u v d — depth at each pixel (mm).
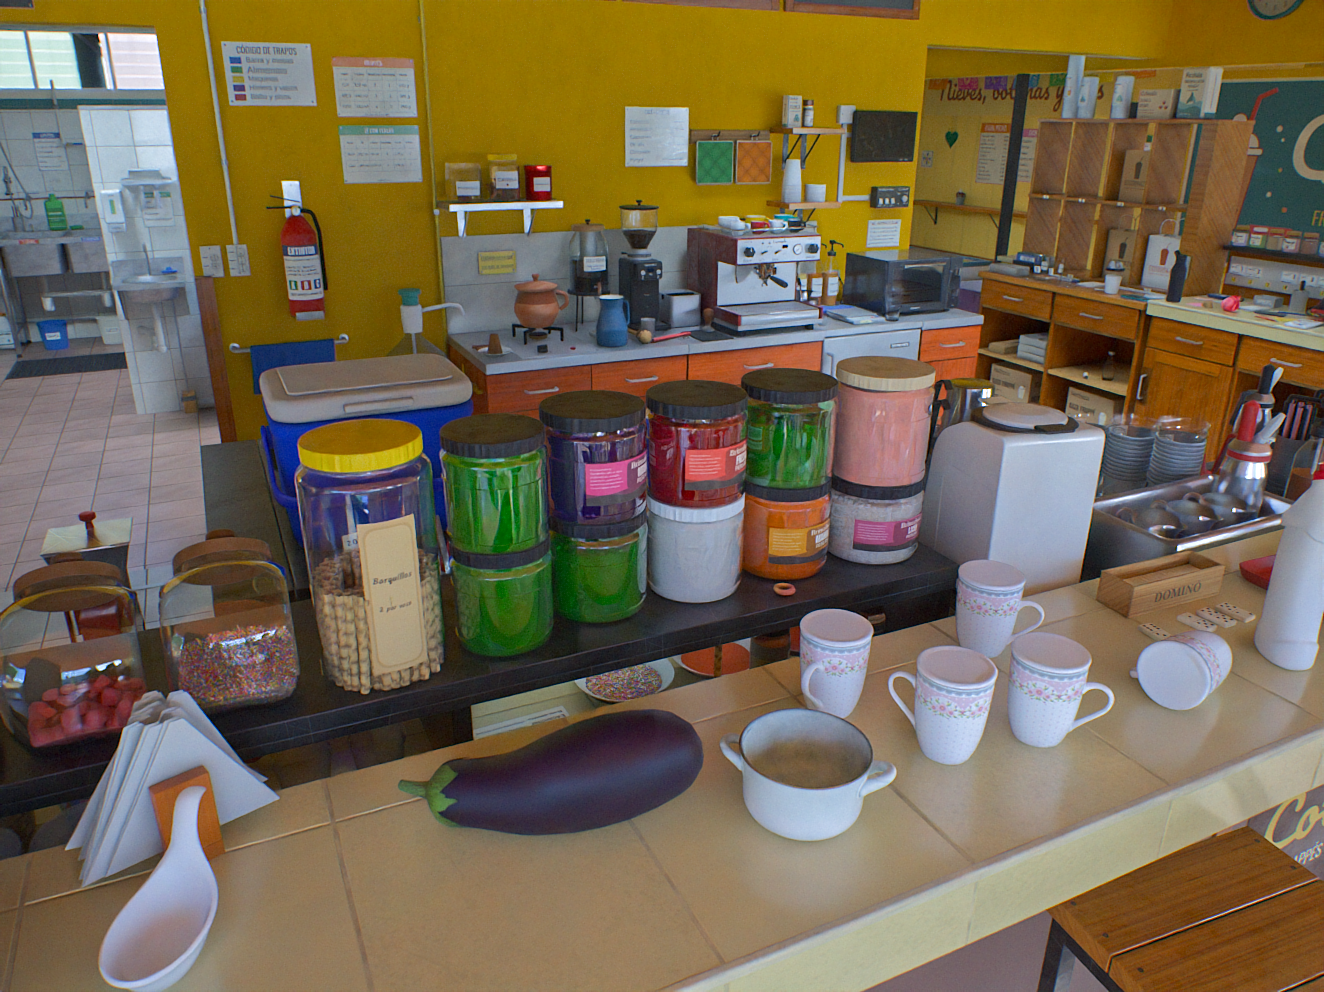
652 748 912
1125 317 4981
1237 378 4505
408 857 930
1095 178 5632
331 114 3577
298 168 3589
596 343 3886
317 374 1776
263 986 788
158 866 840
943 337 4458
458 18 3655
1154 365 4874
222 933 840
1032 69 6054
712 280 4120
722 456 1280
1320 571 1206
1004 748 1098
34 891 882
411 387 1719
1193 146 6619
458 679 1172
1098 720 1150
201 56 3338
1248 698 1195
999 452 1415
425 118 3723
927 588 1472
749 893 890
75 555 1078
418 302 3945
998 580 1249
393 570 1091
